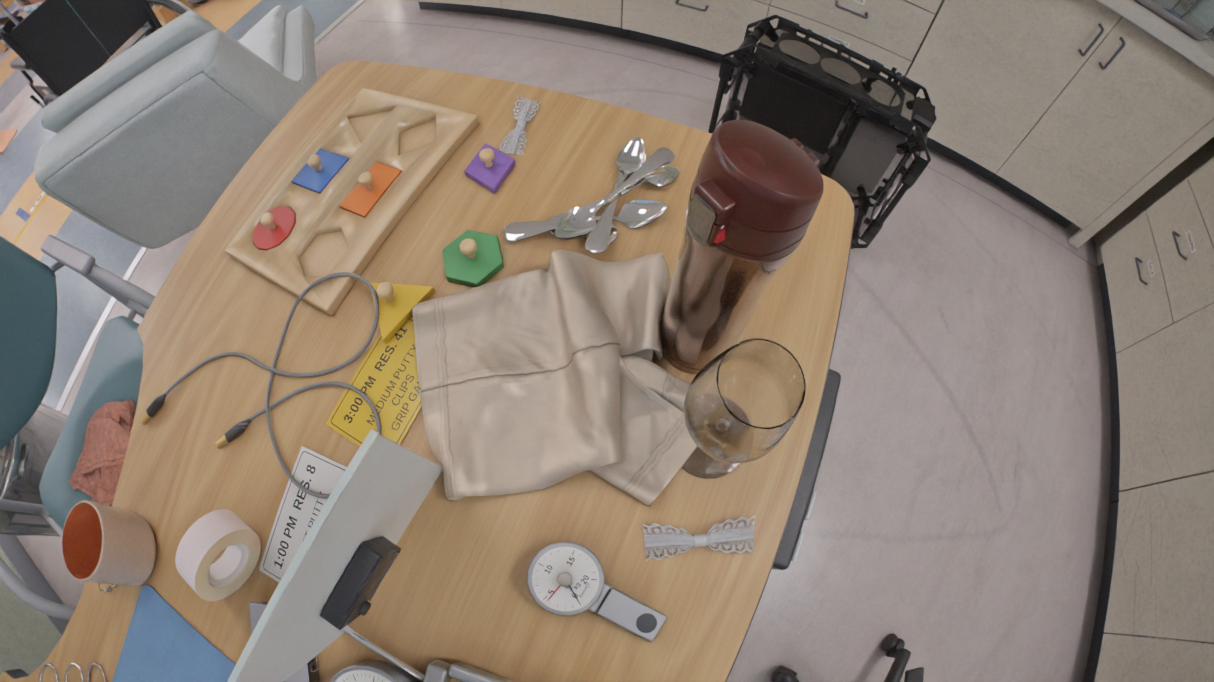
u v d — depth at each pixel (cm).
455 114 54.8
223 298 48.2
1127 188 105.6
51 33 96.0
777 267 27.6
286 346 45.8
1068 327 126.7
